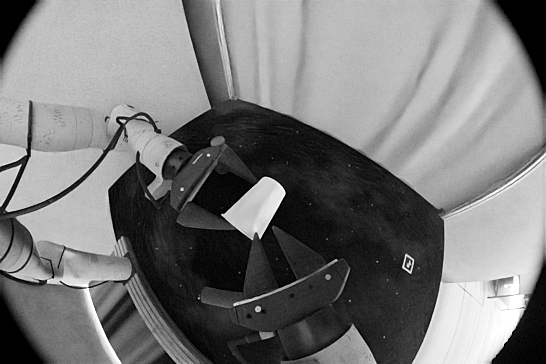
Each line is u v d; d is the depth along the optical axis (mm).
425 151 360
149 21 360
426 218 398
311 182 544
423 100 267
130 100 623
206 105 1245
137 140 157
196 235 425
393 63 267
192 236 422
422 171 425
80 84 259
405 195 482
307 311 78
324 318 66
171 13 417
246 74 780
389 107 400
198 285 327
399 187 511
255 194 224
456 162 251
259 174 571
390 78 315
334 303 287
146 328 535
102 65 319
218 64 930
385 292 272
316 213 468
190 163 194
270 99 838
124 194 514
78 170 455
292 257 137
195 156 203
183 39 633
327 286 93
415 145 388
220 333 239
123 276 245
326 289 91
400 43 199
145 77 618
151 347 422
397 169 524
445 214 355
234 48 644
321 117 689
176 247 394
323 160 611
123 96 562
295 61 537
